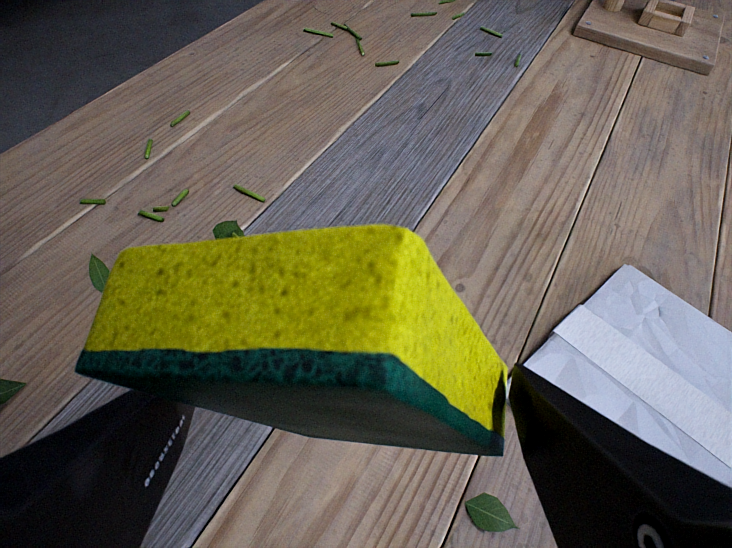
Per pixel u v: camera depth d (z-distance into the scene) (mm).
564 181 580
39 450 81
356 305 65
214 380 70
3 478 74
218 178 541
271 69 685
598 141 634
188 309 77
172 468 110
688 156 628
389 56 730
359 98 656
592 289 481
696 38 798
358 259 68
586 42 802
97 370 80
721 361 426
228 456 360
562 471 99
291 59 706
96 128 579
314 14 795
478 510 347
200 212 508
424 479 359
